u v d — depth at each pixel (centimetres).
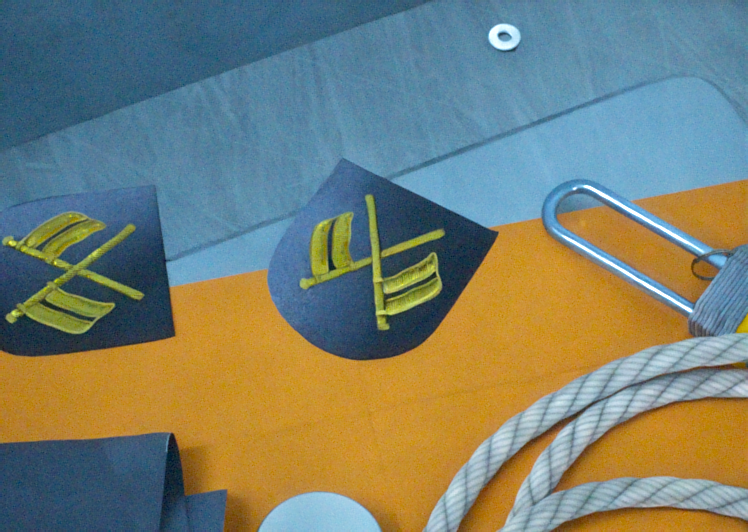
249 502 70.4
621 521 70.2
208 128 80.0
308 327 74.5
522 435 70.9
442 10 83.7
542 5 84.0
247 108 80.6
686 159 79.4
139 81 104.3
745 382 72.3
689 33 83.2
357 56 82.2
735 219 77.7
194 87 81.2
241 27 104.4
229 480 70.9
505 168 79.1
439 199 78.1
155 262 76.1
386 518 70.1
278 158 79.2
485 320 74.9
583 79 81.7
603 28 83.3
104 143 79.5
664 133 80.2
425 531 68.9
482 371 73.6
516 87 81.4
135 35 100.9
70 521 67.4
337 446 71.7
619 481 69.6
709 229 77.4
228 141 79.6
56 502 67.7
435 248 76.7
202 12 101.8
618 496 69.4
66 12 97.0
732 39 83.0
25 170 78.6
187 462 71.3
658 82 81.7
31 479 68.2
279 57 82.1
